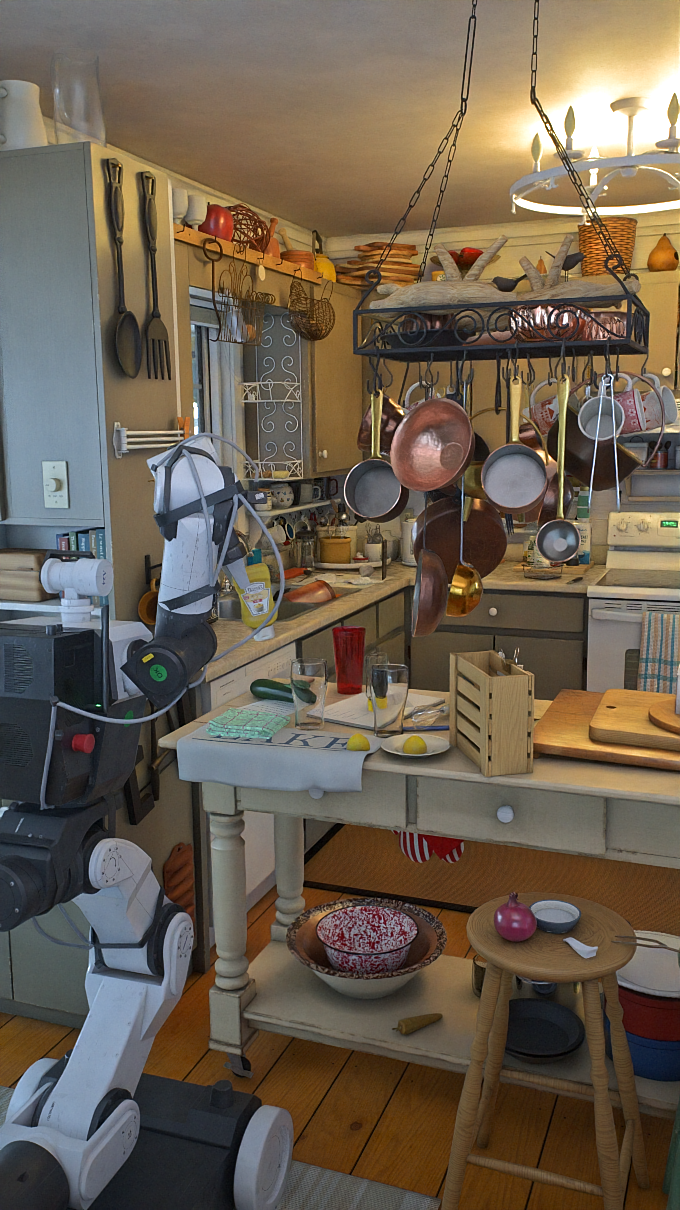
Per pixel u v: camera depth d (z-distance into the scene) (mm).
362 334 4890
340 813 2314
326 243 5182
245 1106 2135
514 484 2058
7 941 2737
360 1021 2461
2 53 2605
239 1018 2511
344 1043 2456
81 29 2451
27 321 2527
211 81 2819
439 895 3541
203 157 3606
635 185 4127
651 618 4143
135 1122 1972
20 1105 2230
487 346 2013
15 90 2576
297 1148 2334
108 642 1731
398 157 3634
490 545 2335
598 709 2280
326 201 4330
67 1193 1809
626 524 4738
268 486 4727
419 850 2726
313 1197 2181
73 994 2686
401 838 2761
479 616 4548
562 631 4448
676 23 2463
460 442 2093
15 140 2583
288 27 2446
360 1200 2171
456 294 2035
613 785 1982
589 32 2507
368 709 2481
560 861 3804
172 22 2411
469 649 4588
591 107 3097
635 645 4250
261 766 2212
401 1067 2617
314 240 4564
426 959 2508
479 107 3077
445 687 4656
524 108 3094
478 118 3187
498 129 3309
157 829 2810
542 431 2289
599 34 2521
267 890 3581
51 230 2463
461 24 2442
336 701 2601
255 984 2627
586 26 2469
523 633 4510
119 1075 2000
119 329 2509
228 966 2513
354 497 2180
